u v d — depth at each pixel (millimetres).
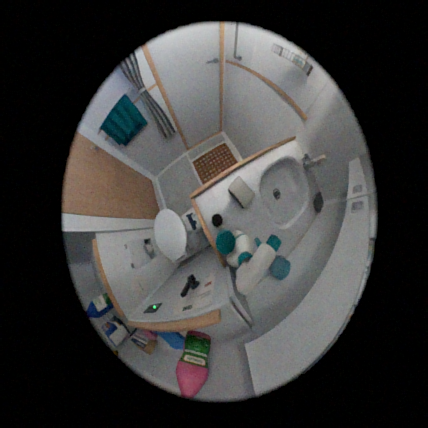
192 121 873
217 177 351
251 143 877
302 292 157
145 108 389
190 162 1251
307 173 376
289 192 487
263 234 356
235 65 292
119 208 422
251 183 370
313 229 319
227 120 1003
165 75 249
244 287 112
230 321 164
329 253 152
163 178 1239
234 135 1086
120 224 397
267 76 228
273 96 320
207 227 351
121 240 382
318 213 357
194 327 132
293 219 369
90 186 153
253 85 366
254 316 207
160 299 324
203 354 93
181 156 1259
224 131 1260
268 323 154
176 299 284
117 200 415
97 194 219
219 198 366
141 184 813
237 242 222
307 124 248
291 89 182
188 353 85
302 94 149
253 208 363
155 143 790
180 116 722
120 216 416
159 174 1244
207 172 1283
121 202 456
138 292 329
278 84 222
